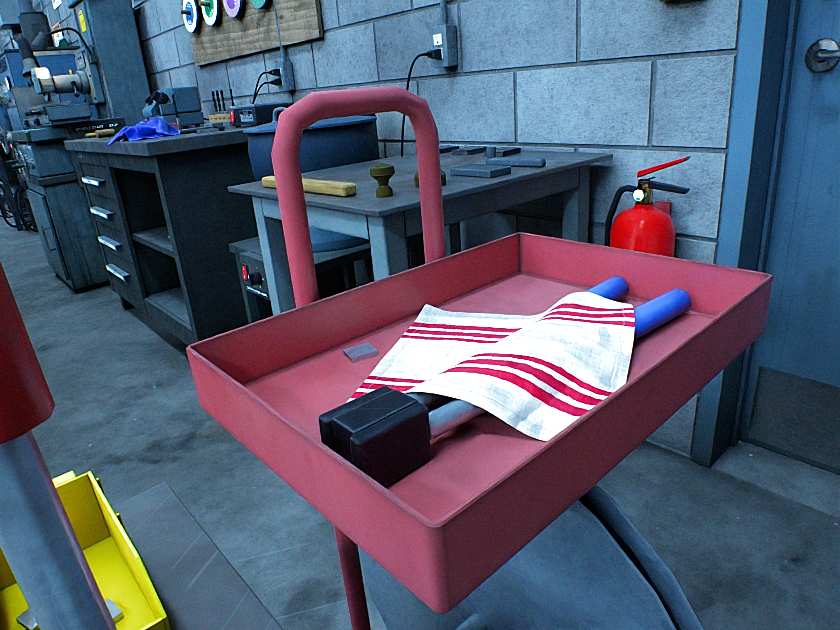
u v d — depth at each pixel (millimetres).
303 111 513
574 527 490
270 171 1700
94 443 1814
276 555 1310
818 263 1283
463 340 574
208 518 1445
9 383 125
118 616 427
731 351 489
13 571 136
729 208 1244
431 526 261
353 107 547
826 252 1264
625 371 479
